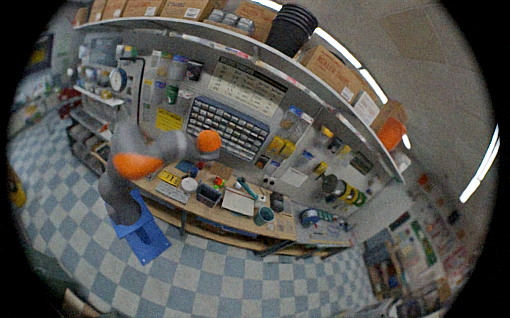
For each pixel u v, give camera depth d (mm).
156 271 909
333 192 1320
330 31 1116
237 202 1159
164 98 1010
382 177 1426
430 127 818
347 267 1995
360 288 1521
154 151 369
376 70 1176
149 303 570
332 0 530
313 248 1934
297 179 1491
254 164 1299
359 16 522
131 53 629
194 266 1197
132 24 479
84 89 654
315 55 581
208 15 510
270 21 660
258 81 926
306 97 973
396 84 1011
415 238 1365
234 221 1070
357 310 756
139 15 345
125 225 579
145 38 629
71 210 571
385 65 906
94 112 993
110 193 405
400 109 873
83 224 631
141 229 850
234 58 827
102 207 972
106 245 723
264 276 1442
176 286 896
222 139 1083
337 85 671
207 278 1146
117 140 270
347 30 865
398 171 1021
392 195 1326
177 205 920
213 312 814
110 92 832
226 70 881
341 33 1002
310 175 1453
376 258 1982
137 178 325
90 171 1096
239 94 995
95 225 761
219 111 945
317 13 881
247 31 547
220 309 875
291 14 452
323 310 1084
